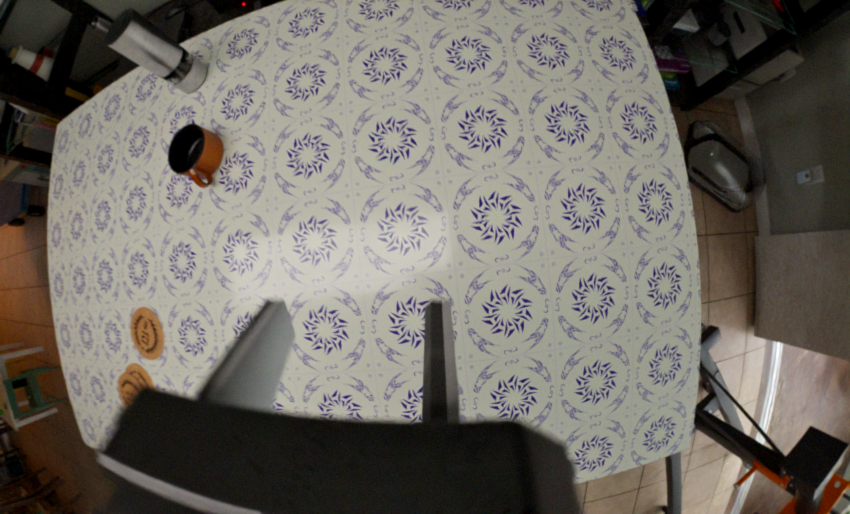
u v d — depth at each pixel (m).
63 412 1.439
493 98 0.433
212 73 0.466
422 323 0.440
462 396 0.437
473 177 0.435
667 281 0.415
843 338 0.549
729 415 0.994
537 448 0.055
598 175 0.423
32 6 0.381
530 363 0.430
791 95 0.740
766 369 1.110
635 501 1.169
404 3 0.441
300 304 0.452
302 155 0.452
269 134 0.456
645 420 0.416
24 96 0.426
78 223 0.494
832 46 0.411
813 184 0.733
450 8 0.436
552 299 0.428
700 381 1.150
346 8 0.448
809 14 0.325
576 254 0.426
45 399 1.333
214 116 0.464
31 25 0.451
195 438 0.051
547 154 0.428
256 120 0.458
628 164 0.419
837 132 0.540
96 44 0.781
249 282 0.458
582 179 0.424
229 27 0.464
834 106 0.517
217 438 0.052
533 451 0.053
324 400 0.451
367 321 0.446
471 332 0.436
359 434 0.056
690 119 1.151
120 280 0.481
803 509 0.334
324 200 0.449
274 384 0.109
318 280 0.450
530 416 0.430
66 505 1.224
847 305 0.544
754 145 1.056
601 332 0.423
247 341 0.097
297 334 0.453
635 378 0.418
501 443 0.053
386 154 0.443
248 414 0.058
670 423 0.412
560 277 0.427
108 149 0.486
